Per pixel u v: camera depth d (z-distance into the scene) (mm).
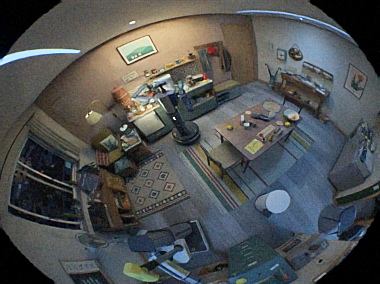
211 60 2257
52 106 1403
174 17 1156
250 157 1294
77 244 683
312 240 436
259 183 1718
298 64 1619
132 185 2340
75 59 1059
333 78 992
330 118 1672
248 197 1650
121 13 355
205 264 1124
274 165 1792
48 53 268
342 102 1101
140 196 2152
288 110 1409
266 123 1474
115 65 1590
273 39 1576
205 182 2004
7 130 422
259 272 368
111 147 2442
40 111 1249
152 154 2658
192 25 1429
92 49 1138
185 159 2367
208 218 1637
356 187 492
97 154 2357
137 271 275
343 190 819
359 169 499
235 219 1510
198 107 2625
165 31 1408
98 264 604
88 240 734
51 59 400
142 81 2077
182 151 2491
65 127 1874
